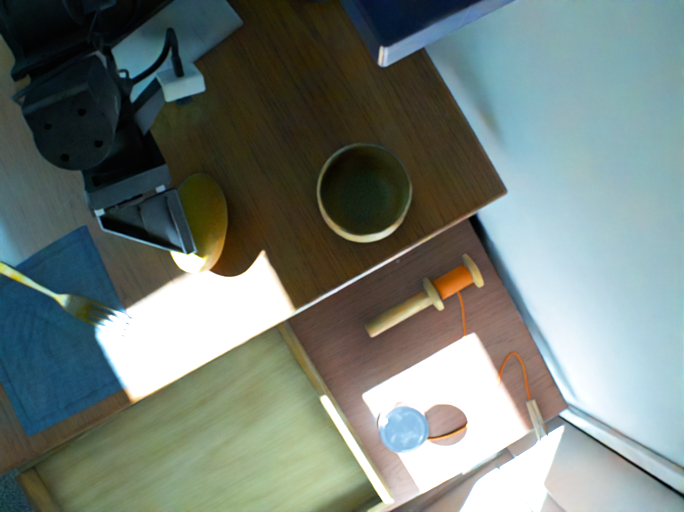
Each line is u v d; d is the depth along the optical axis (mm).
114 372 697
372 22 181
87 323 699
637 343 617
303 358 931
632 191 469
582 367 864
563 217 645
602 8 374
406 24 181
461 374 992
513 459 1153
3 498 1440
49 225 704
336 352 995
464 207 700
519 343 993
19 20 462
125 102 550
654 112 383
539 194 679
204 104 706
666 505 680
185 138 705
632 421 757
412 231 700
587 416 957
